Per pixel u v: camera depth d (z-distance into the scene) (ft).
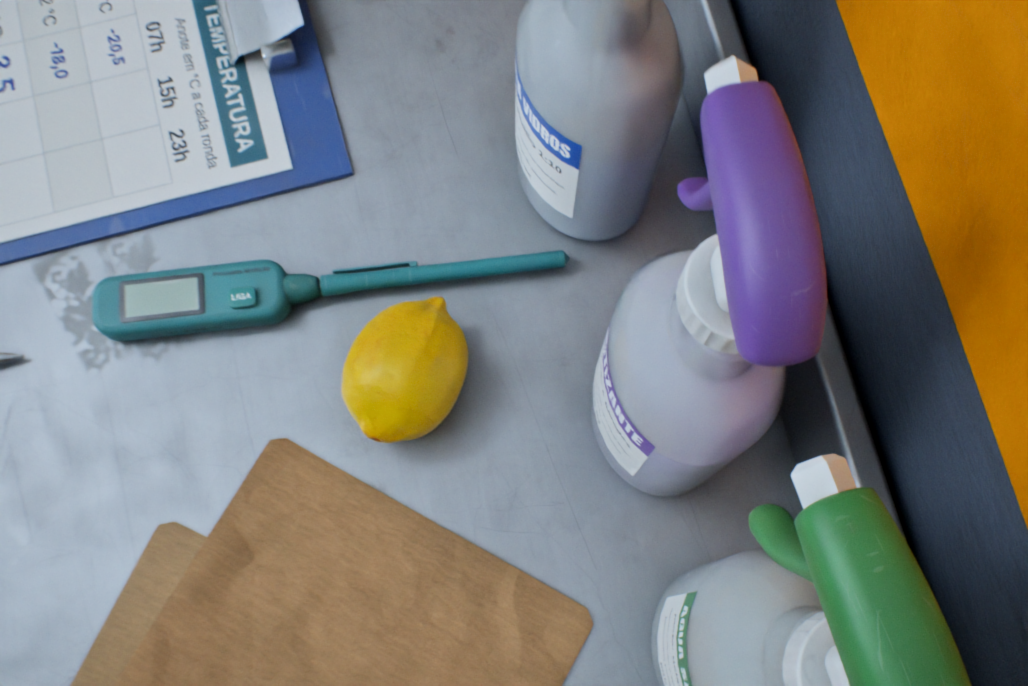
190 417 1.591
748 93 0.915
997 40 0.919
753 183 0.871
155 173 1.684
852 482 0.855
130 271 1.654
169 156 1.692
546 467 1.573
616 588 1.526
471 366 1.615
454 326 1.502
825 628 0.916
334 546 1.534
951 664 0.769
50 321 1.631
